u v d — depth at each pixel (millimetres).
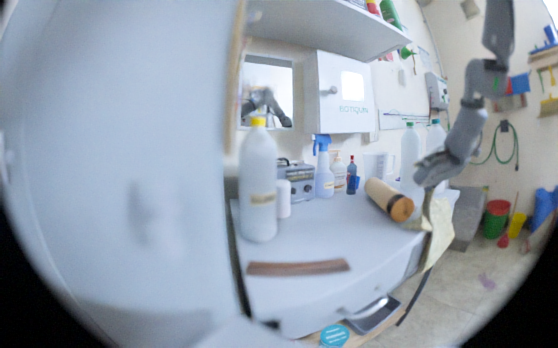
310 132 615
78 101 88
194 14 143
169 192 89
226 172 541
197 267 105
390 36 582
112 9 108
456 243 600
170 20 134
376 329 220
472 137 201
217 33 149
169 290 84
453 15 1155
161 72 126
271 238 302
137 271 78
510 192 459
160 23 130
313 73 619
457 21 1124
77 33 88
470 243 535
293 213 432
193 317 80
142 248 90
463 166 262
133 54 117
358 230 308
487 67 156
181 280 94
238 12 210
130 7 117
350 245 256
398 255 193
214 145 135
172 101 127
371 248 231
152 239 97
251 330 64
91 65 97
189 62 137
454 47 1227
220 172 149
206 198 124
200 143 131
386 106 869
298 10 492
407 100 970
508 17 83
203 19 146
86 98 93
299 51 713
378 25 526
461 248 533
